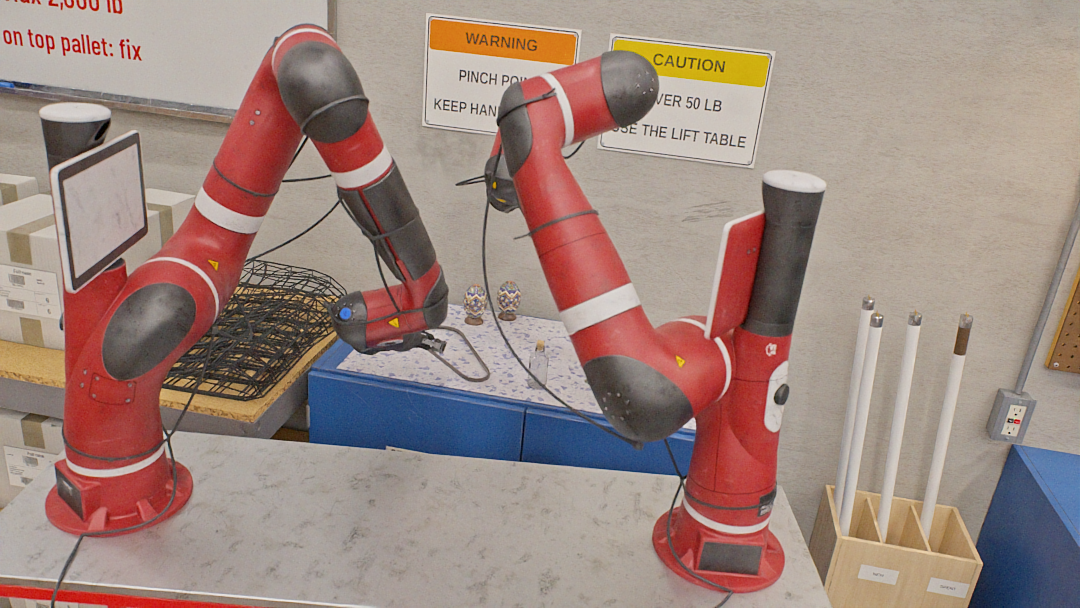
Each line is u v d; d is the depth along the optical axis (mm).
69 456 1241
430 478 1451
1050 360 1902
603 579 1252
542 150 1087
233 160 1282
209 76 2029
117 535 1242
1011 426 1944
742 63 1809
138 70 2057
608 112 1134
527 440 1673
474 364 1802
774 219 1105
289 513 1328
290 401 1741
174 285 1196
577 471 1512
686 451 1617
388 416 1713
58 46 2073
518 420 1660
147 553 1215
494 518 1364
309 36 1183
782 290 1134
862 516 2122
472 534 1321
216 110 2054
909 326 1826
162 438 1308
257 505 1339
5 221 1713
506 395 1688
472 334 1943
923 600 1948
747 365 1184
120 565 1187
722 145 1879
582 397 1709
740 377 1195
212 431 1612
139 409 1215
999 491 2031
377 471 1455
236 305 2039
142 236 1275
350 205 1224
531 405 1666
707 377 1142
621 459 1650
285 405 1720
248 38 1977
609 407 1101
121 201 1193
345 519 1327
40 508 1285
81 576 1161
